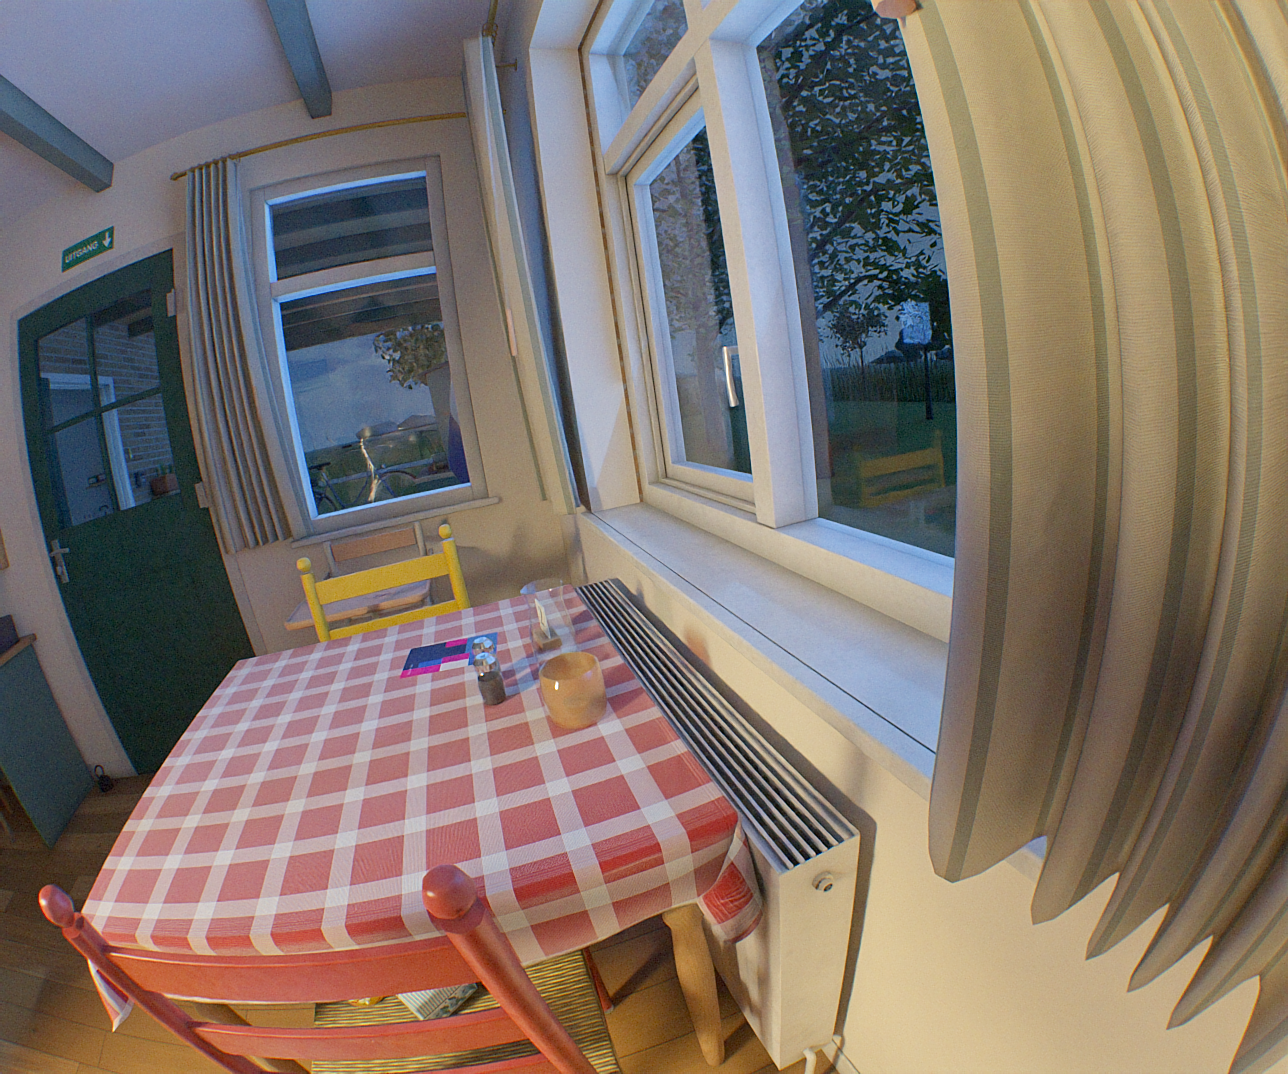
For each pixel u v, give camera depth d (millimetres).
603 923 458
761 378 825
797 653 595
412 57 1389
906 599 609
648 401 1403
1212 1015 117
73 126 738
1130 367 132
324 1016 463
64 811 1130
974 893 358
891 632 603
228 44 898
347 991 245
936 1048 401
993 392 174
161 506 1507
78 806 1240
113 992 235
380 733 693
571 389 1396
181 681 1621
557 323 1403
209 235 1302
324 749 654
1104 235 158
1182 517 143
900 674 516
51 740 1216
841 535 803
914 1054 442
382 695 802
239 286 1383
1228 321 113
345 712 754
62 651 1360
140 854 395
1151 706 167
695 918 560
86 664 1420
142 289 1321
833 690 512
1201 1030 119
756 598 763
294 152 1444
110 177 1108
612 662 840
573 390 1389
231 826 482
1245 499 103
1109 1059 185
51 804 1062
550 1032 311
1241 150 74
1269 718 109
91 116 769
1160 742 181
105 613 1449
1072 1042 228
